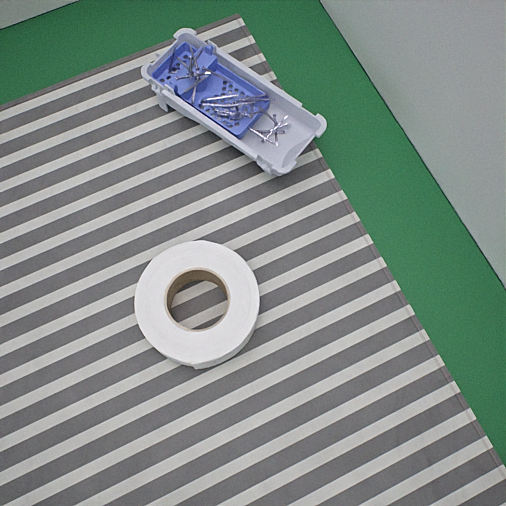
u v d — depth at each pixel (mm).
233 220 765
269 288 735
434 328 721
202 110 765
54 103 821
